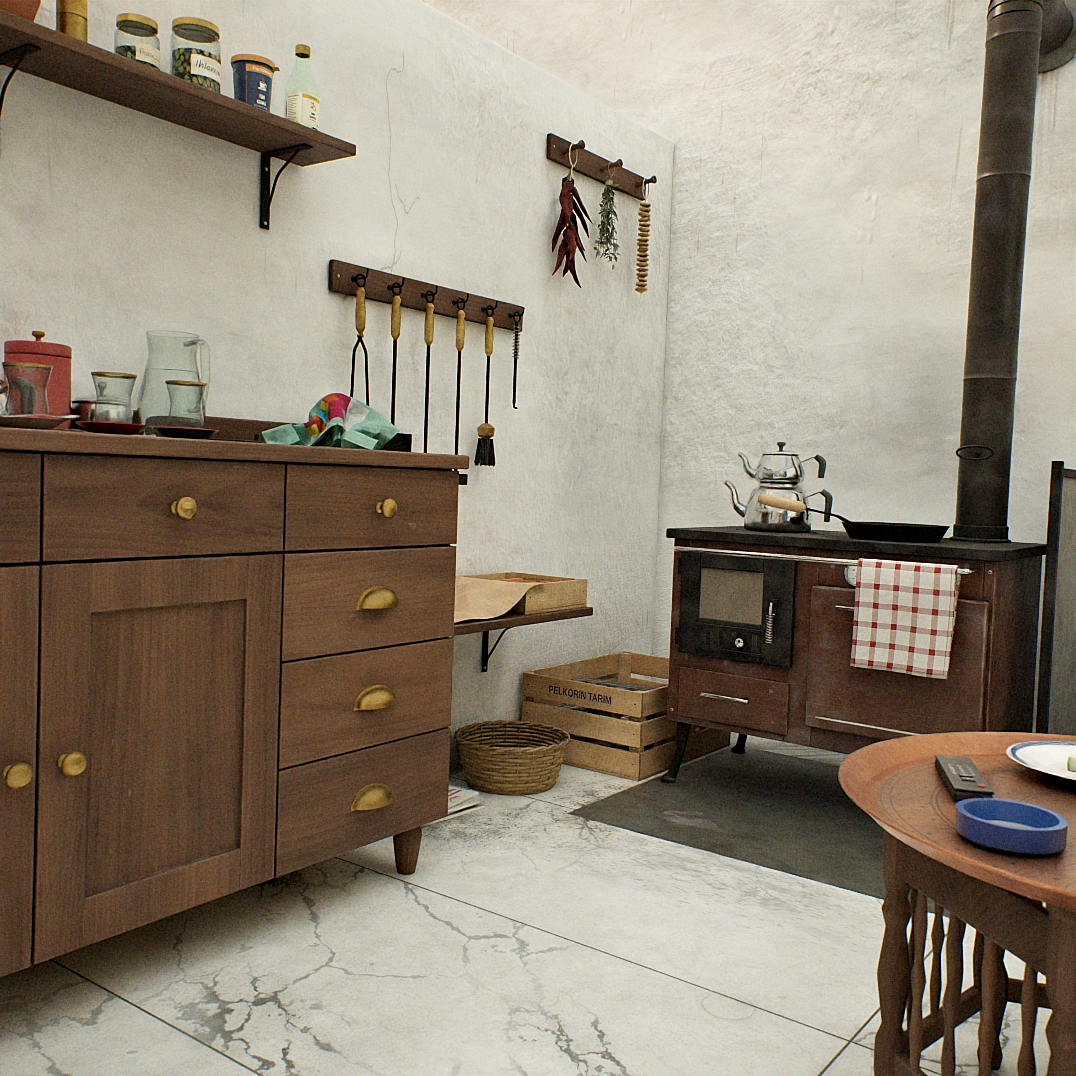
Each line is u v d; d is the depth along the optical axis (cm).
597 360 329.8
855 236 322.9
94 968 169.7
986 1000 113.1
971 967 181.4
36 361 174.7
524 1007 161.4
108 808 154.2
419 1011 159.1
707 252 352.7
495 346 289.5
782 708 261.5
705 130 352.4
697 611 274.0
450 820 246.1
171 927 185.1
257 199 224.1
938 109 308.0
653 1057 149.0
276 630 175.6
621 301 338.8
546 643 317.1
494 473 292.5
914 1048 125.5
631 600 354.8
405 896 201.5
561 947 182.2
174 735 162.2
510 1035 153.3
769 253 339.5
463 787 272.2
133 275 202.5
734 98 346.0
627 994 166.6
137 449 151.9
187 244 211.3
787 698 260.7
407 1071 143.4
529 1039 152.4
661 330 359.8
